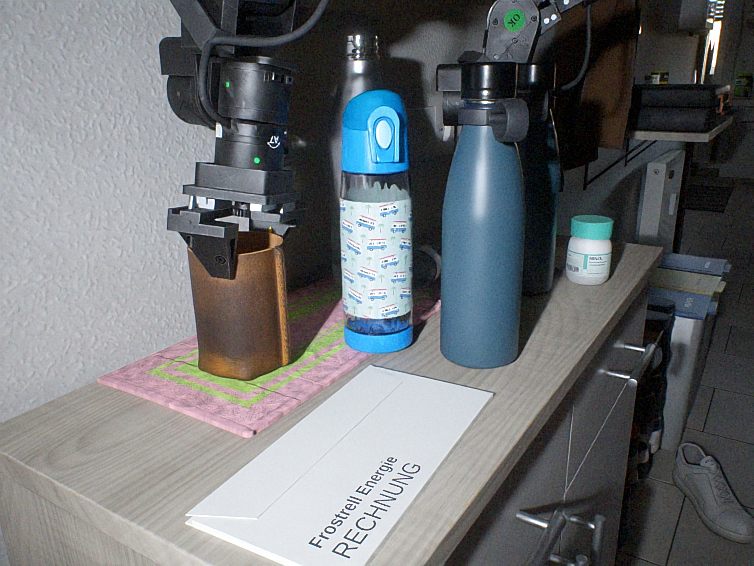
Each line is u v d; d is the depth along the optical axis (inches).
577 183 71.82
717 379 93.52
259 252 20.33
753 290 130.13
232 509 15.05
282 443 17.69
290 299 29.07
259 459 16.98
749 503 67.00
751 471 72.26
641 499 67.87
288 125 29.08
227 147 19.96
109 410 20.04
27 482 17.48
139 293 23.58
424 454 17.17
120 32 21.26
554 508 25.66
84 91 20.52
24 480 17.55
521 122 18.52
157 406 20.24
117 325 22.98
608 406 32.48
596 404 29.69
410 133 38.02
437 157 42.00
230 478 16.20
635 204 103.11
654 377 61.74
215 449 17.88
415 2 36.66
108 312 22.58
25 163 19.29
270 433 18.63
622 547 61.14
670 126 66.08
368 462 16.85
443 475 16.59
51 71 19.52
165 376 21.81
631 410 39.64
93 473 16.89
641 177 103.82
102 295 22.26
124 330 23.27
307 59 29.48
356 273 22.47
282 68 19.82
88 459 17.51
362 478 16.20
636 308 35.09
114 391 21.24
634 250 36.60
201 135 24.88
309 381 21.31
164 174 23.68
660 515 65.41
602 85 53.11
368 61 26.57
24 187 19.38
